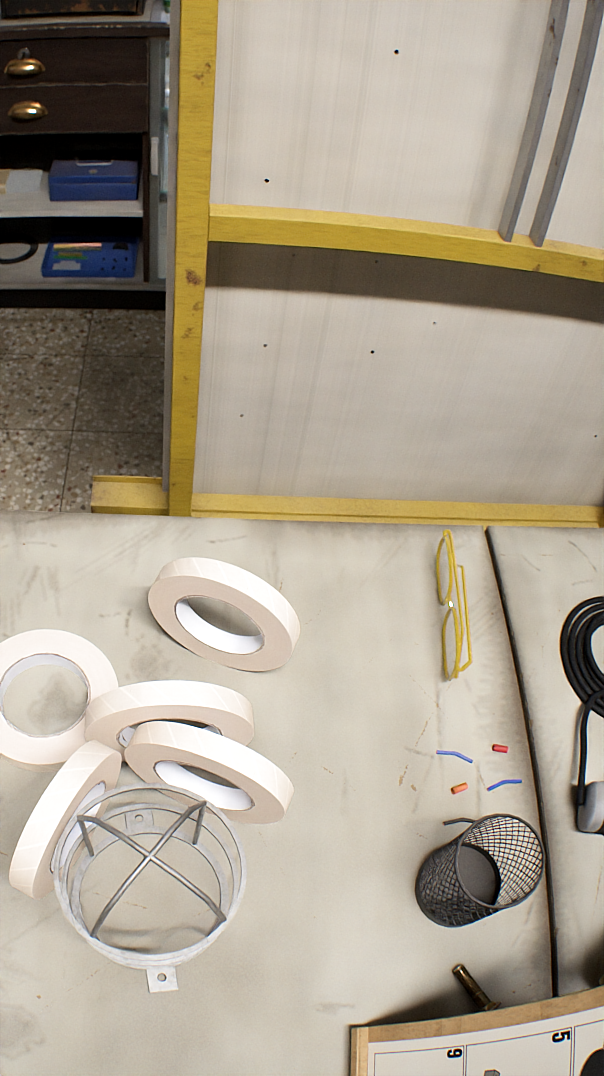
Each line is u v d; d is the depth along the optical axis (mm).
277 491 1046
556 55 507
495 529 765
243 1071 435
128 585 723
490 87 592
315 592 718
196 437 973
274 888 536
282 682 657
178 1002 475
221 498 1050
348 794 587
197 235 684
